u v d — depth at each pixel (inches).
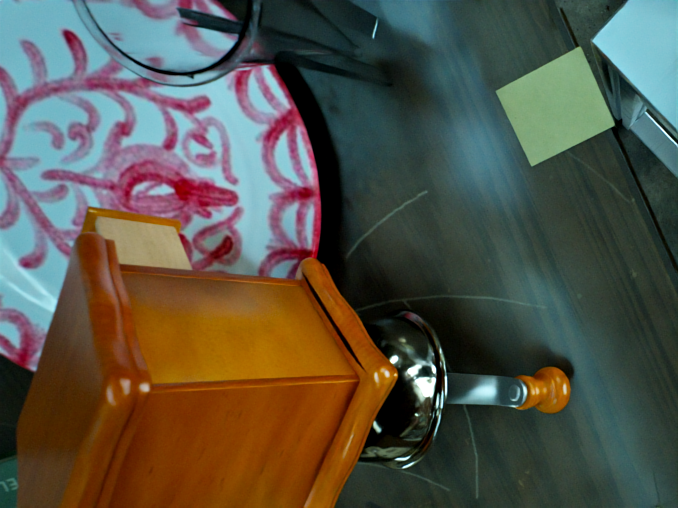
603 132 12.51
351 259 13.77
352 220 13.55
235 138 12.92
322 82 12.91
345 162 13.24
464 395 12.97
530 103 12.52
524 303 13.56
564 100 12.43
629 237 12.95
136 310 8.85
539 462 14.43
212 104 12.83
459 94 12.65
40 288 14.23
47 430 8.58
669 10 11.76
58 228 13.91
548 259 13.26
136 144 13.26
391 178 13.23
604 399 13.88
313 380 9.22
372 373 9.62
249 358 9.02
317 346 10.13
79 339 8.09
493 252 13.36
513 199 13.04
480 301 13.66
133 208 13.61
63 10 12.49
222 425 8.49
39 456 8.66
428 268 13.61
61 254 14.05
